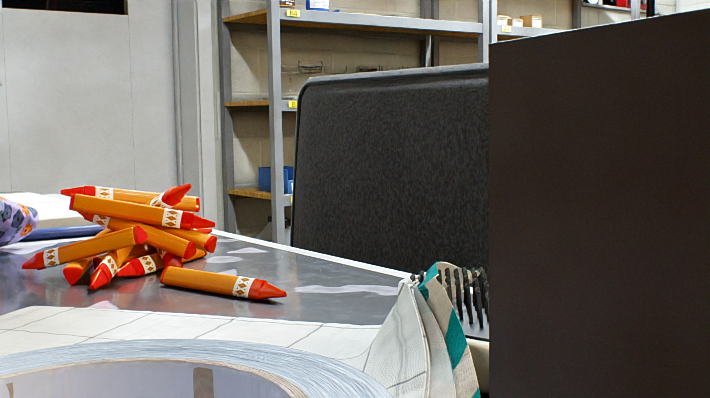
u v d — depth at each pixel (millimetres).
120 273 531
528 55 167
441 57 4341
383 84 747
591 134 155
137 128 3580
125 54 3523
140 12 3549
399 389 279
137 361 188
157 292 497
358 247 758
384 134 732
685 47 139
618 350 152
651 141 145
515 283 172
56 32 3341
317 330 386
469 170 641
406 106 710
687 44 139
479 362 285
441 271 336
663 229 144
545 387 167
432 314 300
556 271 163
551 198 164
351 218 765
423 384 274
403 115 712
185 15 3546
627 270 150
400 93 719
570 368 161
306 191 826
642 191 147
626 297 150
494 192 176
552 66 162
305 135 837
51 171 3371
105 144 3499
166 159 3672
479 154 630
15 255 639
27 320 412
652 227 146
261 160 3732
